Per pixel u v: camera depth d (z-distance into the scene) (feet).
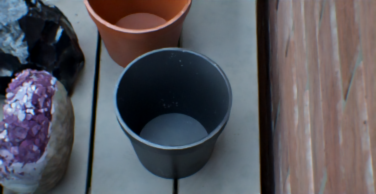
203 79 3.361
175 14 3.680
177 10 3.649
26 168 3.130
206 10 3.806
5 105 3.084
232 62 3.685
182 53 3.307
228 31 3.757
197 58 3.302
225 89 3.247
